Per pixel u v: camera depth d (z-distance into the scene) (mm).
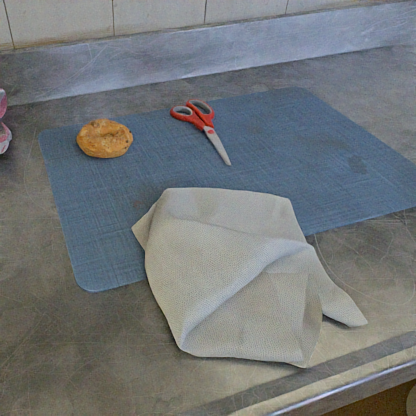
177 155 635
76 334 408
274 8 857
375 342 396
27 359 389
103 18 761
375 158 619
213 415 342
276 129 688
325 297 420
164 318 420
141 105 769
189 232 452
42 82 766
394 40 967
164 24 805
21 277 464
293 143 654
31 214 544
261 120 711
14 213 546
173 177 593
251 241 441
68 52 744
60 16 735
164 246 455
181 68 838
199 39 808
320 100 762
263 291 420
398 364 372
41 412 352
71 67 764
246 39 841
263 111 735
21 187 588
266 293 418
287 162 616
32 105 777
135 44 773
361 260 474
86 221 526
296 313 408
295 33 868
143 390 365
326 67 884
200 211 515
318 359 384
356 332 404
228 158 614
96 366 382
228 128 693
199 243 446
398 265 467
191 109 722
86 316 423
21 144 674
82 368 381
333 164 610
